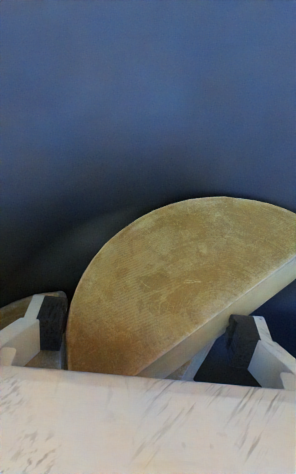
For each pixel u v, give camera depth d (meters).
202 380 0.251
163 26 0.093
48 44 0.090
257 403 0.123
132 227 0.200
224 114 0.135
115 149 0.158
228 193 0.212
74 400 0.116
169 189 0.218
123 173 0.187
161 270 0.182
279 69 0.109
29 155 0.138
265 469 0.105
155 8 0.087
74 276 0.254
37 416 0.110
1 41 0.084
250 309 0.189
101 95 0.117
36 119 0.118
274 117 0.133
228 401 0.122
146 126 0.143
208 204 0.203
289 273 0.188
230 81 0.116
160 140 0.156
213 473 0.103
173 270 0.181
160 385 0.125
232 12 0.089
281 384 0.142
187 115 0.137
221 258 0.182
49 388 0.118
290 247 0.181
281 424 0.118
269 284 0.181
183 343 0.165
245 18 0.091
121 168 0.180
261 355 0.160
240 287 0.172
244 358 0.167
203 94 0.124
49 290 0.252
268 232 0.187
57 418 0.110
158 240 0.193
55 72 0.101
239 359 0.167
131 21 0.090
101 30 0.090
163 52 0.102
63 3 0.080
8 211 0.171
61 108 0.118
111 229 0.257
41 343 0.162
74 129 0.133
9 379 0.119
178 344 0.162
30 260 0.244
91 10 0.084
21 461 0.099
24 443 0.103
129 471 0.100
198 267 0.180
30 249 0.233
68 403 0.115
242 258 0.180
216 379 0.252
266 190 0.193
